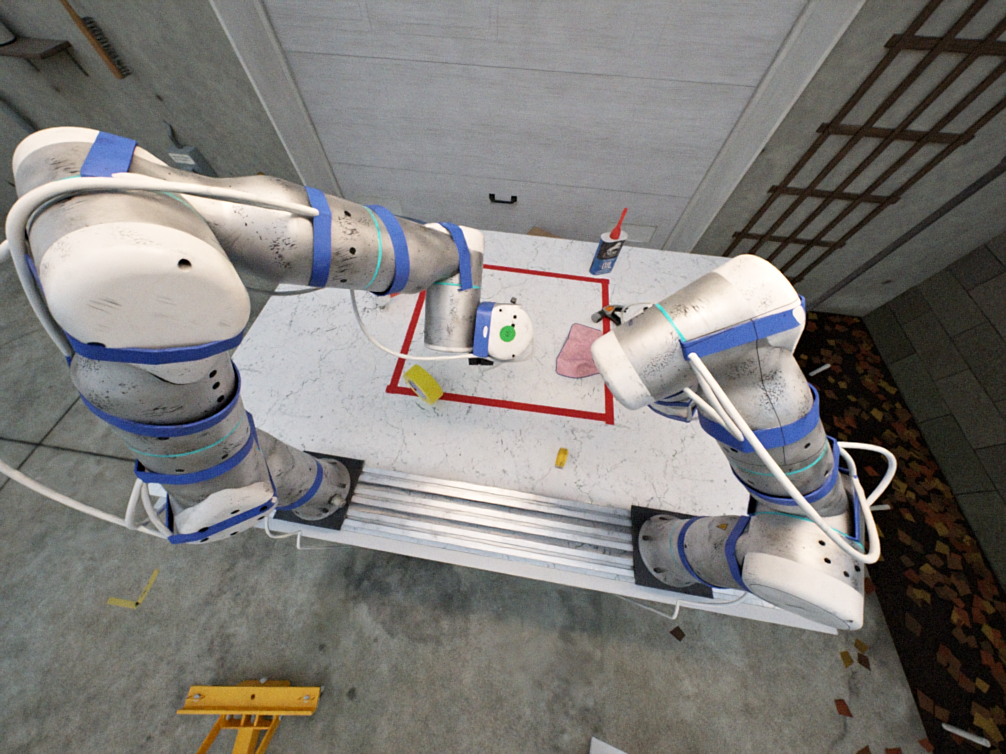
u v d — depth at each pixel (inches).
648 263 52.05
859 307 82.77
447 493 33.05
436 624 52.64
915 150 52.55
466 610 53.58
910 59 44.52
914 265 70.60
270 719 46.08
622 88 59.65
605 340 14.09
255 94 60.74
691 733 46.79
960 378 64.96
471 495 32.98
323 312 46.43
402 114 68.85
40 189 7.35
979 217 60.39
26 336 79.38
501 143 70.85
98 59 59.59
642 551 30.14
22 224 7.56
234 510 17.33
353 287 15.39
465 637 51.86
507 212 85.33
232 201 9.93
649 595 30.41
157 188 8.50
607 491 34.82
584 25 53.27
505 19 54.11
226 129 67.35
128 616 52.72
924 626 53.32
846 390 74.64
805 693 49.03
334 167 81.56
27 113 70.92
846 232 66.57
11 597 53.79
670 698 48.59
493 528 32.94
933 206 59.94
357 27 57.78
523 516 32.07
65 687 48.48
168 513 17.39
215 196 9.61
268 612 53.17
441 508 32.60
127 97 64.73
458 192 82.38
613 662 50.55
